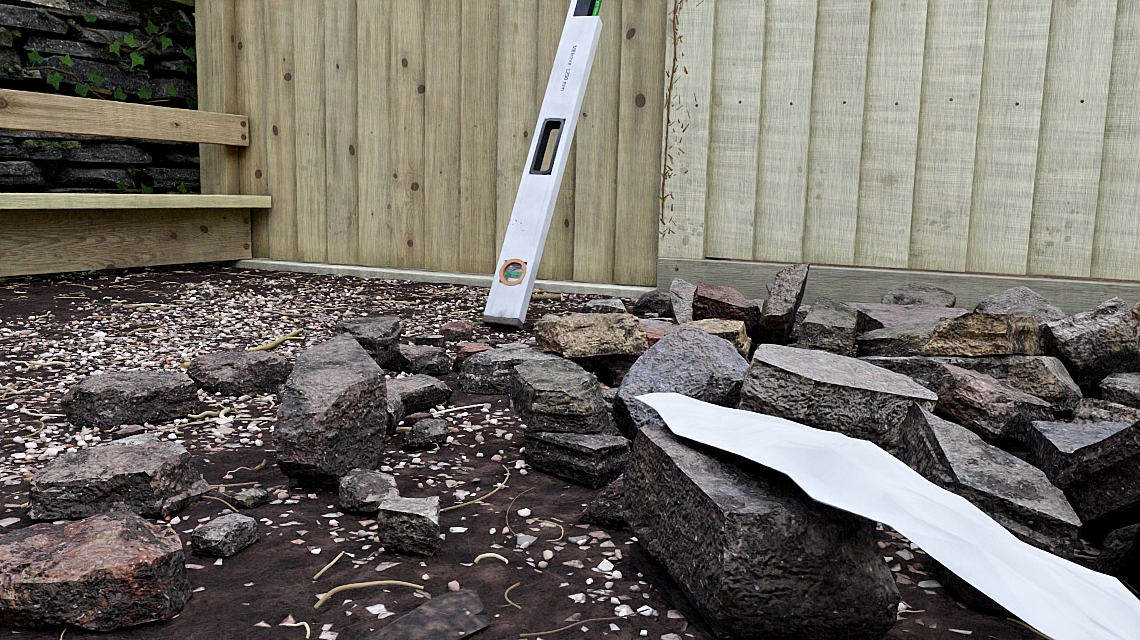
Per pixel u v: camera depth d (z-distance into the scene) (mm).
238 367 970
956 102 1643
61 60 2212
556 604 492
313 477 662
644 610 473
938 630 474
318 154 2358
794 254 1800
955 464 492
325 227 2379
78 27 2254
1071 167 1576
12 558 457
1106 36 1527
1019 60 1592
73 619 444
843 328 1012
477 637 455
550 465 712
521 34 2057
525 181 1521
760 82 1791
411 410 892
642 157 1962
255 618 468
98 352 1155
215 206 2260
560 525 610
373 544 577
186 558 543
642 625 472
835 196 1756
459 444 801
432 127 2186
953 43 1636
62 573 449
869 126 1721
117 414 822
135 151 2443
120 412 824
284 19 2357
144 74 2428
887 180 1712
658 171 1955
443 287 2076
